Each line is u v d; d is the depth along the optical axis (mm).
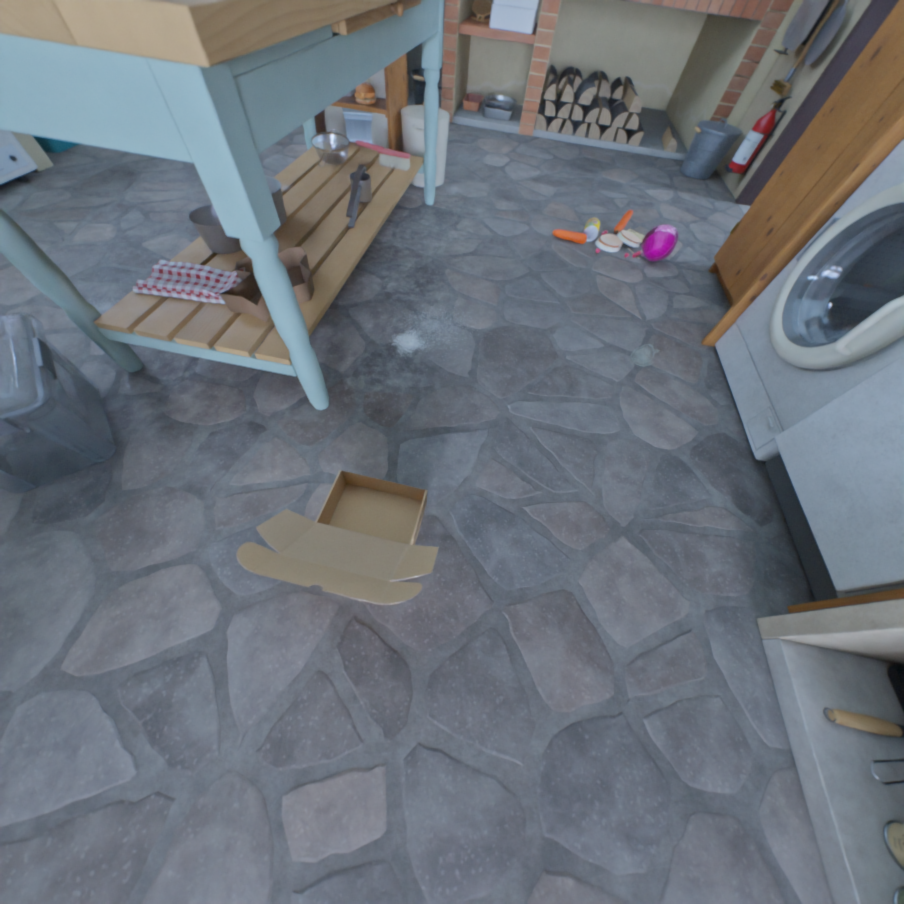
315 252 1222
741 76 2281
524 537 911
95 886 542
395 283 1493
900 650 678
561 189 2197
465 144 2511
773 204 1384
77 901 533
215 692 686
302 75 650
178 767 623
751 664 787
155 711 662
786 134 1985
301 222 1328
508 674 740
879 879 578
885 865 588
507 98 2838
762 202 1448
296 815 601
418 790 631
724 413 1220
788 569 919
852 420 787
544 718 705
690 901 582
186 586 784
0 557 787
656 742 696
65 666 689
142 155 1989
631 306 1537
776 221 1350
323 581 596
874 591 721
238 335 963
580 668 757
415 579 831
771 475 1050
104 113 512
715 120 2461
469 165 2292
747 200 2263
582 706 721
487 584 840
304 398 1110
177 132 515
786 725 724
